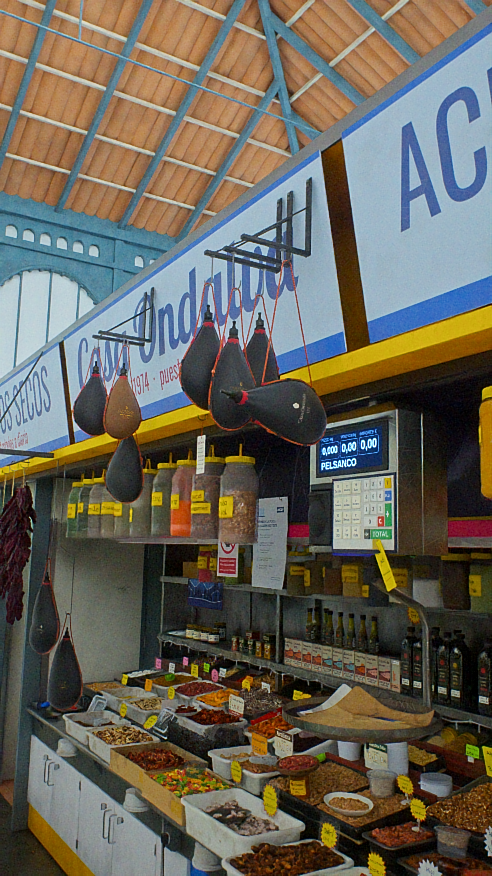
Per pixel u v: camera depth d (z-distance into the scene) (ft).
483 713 10.106
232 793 10.101
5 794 18.838
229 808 9.658
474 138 5.346
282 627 14.359
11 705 20.289
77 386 12.780
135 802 11.247
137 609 22.484
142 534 11.435
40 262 43.270
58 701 13.663
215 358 6.722
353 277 7.889
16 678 20.439
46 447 14.535
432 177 5.706
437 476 6.856
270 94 39.382
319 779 10.036
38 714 16.119
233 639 15.889
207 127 41.004
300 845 8.533
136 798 11.258
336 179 7.433
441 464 6.901
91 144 40.852
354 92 38.000
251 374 6.645
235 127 41.556
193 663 17.683
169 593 18.995
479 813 8.515
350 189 6.507
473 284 5.450
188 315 9.199
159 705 14.547
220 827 8.780
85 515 13.758
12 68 36.304
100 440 12.062
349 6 34.413
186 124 40.990
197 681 15.937
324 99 39.653
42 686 17.124
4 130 39.166
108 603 22.037
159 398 10.072
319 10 35.012
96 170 42.379
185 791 10.243
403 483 6.628
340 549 7.147
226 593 18.024
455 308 5.610
